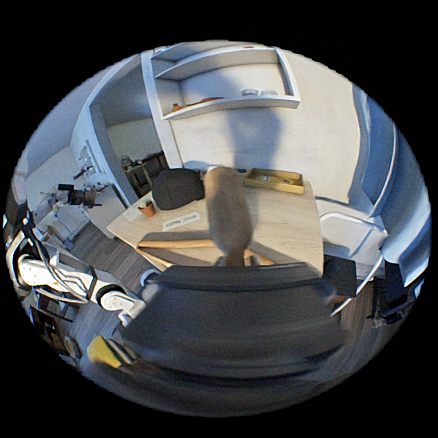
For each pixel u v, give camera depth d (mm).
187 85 257
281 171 471
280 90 189
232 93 270
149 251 291
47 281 101
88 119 440
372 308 330
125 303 364
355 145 211
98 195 1102
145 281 806
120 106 903
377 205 177
